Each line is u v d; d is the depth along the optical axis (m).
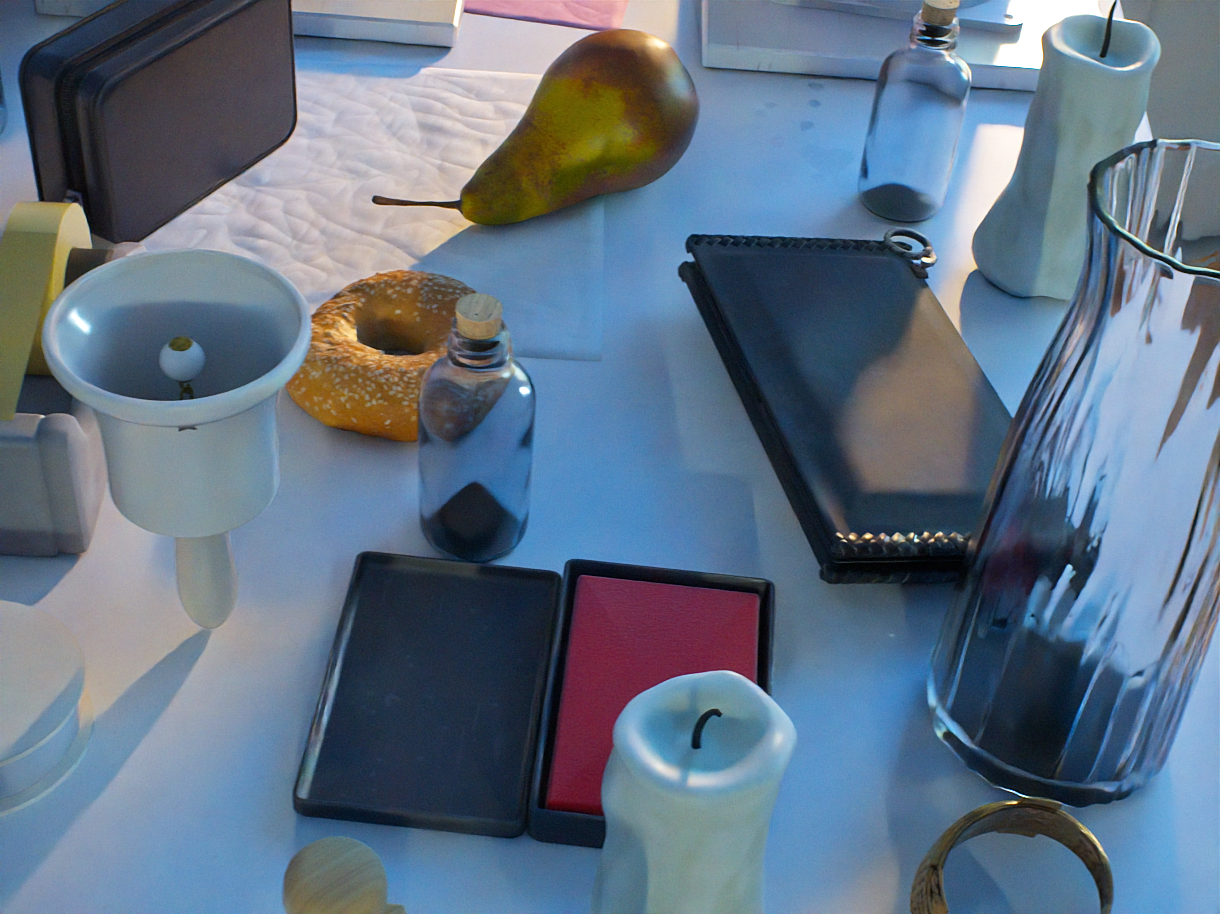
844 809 0.591
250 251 0.790
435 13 0.922
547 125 0.799
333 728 0.598
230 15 0.781
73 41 0.752
